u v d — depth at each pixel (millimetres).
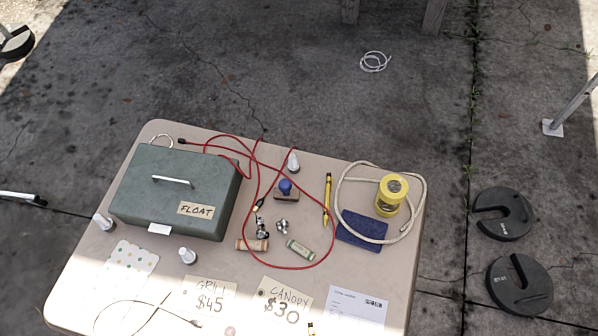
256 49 2167
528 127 1863
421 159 1809
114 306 862
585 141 1816
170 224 863
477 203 1644
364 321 828
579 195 1696
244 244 891
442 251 1610
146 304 863
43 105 2050
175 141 1056
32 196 1698
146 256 911
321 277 874
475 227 1650
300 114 1954
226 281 877
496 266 1522
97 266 907
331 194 965
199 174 914
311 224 932
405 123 1903
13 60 2208
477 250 1606
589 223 1637
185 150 947
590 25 2143
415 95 1977
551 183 1727
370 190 966
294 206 955
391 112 1936
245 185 987
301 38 2191
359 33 2189
